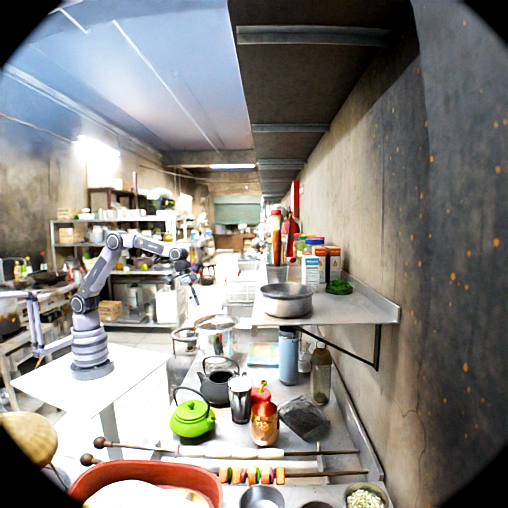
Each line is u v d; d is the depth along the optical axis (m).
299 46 0.589
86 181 4.073
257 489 0.488
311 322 0.546
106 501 0.428
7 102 2.513
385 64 0.565
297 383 1.085
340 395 0.915
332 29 0.521
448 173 0.379
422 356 0.449
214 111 4.683
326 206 1.223
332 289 0.752
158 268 3.392
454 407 0.352
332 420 0.861
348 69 0.685
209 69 3.297
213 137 6.190
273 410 0.804
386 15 0.468
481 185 0.313
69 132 3.668
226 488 0.518
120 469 0.507
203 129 5.621
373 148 0.667
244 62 0.657
